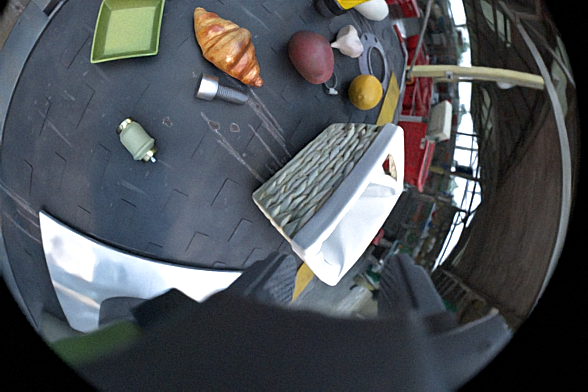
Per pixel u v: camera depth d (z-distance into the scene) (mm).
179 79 182
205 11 164
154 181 182
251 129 246
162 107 176
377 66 422
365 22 371
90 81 116
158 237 189
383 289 52
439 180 2815
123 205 158
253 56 196
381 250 2675
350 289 2880
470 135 3816
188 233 214
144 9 128
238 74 196
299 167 256
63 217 100
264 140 259
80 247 107
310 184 221
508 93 1706
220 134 222
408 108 2055
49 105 81
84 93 114
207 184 223
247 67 194
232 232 255
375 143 210
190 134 201
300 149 303
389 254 2284
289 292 70
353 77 360
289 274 74
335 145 264
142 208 175
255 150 254
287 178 247
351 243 235
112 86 136
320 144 281
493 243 898
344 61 336
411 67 554
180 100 186
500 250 624
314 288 1921
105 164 142
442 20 3304
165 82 173
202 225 225
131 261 155
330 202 169
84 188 125
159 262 184
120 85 142
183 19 165
